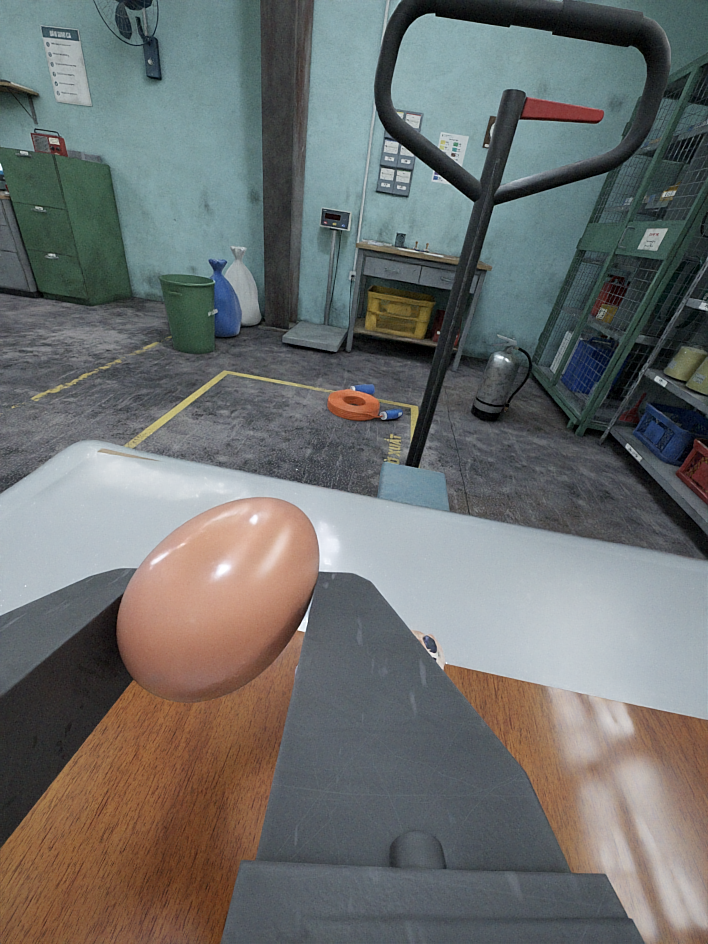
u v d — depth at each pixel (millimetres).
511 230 2926
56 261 2963
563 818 273
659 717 346
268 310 3239
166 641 74
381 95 534
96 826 236
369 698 60
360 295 3289
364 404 2121
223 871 228
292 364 2656
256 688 320
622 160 537
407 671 66
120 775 259
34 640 72
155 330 2866
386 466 837
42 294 3202
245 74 2620
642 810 283
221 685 79
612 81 2388
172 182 3056
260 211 3090
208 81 2668
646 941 225
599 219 2596
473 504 1561
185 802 252
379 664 68
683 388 1715
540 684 358
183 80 2682
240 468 1541
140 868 223
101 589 92
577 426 2448
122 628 78
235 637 77
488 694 343
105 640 84
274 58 2263
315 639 75
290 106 2393
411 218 2974
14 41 2671
